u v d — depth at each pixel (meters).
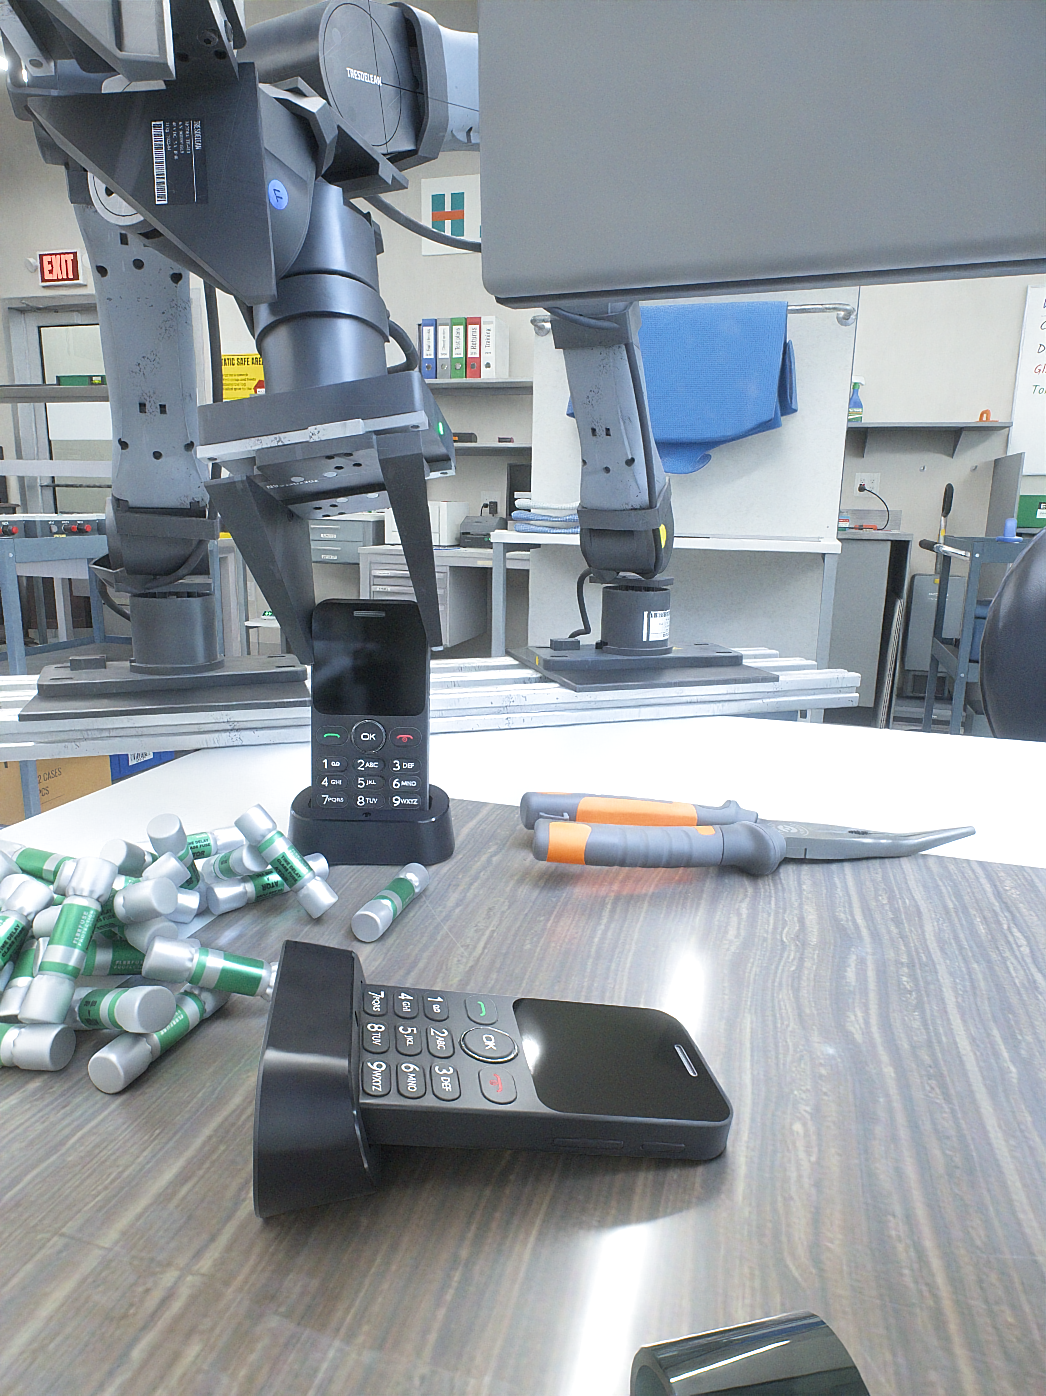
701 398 2.381
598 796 0.458
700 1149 0.238
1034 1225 0.223
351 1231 0.217
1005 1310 0.199
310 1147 0.205
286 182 0.359
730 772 0.606
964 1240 0.218
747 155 0.188
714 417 2.382
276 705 0.630
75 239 5.496
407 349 0.442
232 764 0.601
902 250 0.182
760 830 0.425
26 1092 0.265
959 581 4.205
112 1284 0.201
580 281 0.208
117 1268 0.205
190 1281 0.202
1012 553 2.320
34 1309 0.194
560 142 0.201
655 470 0.731
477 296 4.867
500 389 4.807
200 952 0.295
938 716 4.190
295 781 0.568
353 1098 0.211
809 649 2.574
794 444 2.476
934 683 2.900
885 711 4.098
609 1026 0.276
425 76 0.425
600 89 0.195
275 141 0.355
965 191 0.175
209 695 0.640
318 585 5.494
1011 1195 0.232
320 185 0.396
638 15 0.189
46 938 0.303
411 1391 0.178
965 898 0.410
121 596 3.280
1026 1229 0.221
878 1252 0.214
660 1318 0.195
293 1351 0.186
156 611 0.652
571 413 2.589
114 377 0.556
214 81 0.294
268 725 0.651
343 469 0.388
